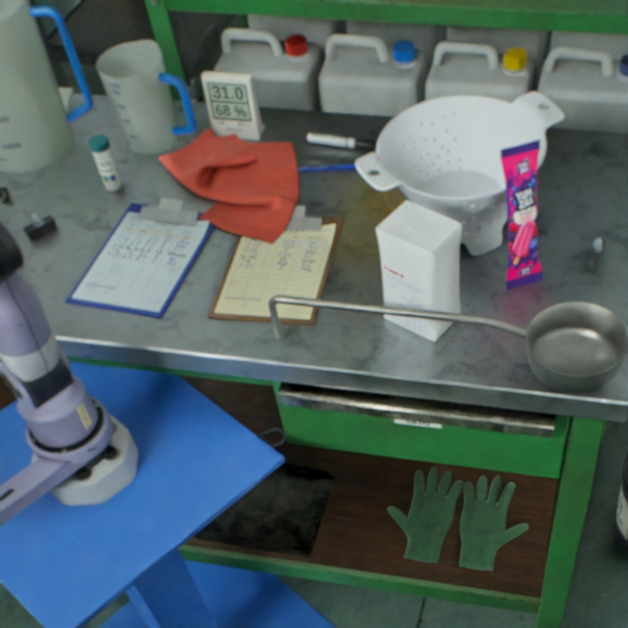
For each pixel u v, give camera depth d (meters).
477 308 1.290
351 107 1.656
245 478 1.313
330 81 1.623
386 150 1.303
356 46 1.662
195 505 1.292
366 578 1.830
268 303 1.221
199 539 1.897
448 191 1.362
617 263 1.324
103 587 1.227
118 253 1.391
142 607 1.633
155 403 1.400
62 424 1.192
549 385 1.171
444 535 1.864
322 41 1.777
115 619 2.024
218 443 1.350
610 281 1.305
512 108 1.322
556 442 1.308
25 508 1.305
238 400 2.101
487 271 1.330
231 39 1.703
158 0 1.486
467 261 1.344
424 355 1.247
